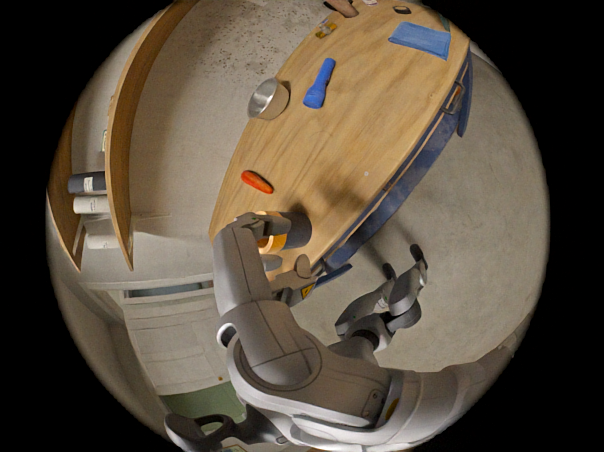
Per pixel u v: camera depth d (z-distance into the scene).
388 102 0.222
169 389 0.666
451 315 0.642
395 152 0.232
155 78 0.216
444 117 0.522
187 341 1.349
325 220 0.341
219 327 0.081
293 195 0.401
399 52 0.162
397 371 0.056
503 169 0.351
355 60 0.244
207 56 0.269
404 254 0.952
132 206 0.480
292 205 0.405
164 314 1.425
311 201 0.364
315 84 0.291
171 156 0.482
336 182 0.319
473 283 0.559
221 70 0.344
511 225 0.336
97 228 0.356
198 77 0.319
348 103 0.281
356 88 0.261
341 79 0.281
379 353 0.997
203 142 0.530
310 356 0.067
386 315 0.408
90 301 0.404
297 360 0.061
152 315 1.292
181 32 0.122
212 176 0.673
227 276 0.105
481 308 0.460
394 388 0.058
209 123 0.486
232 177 0.642
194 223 0.800
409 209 0.925
